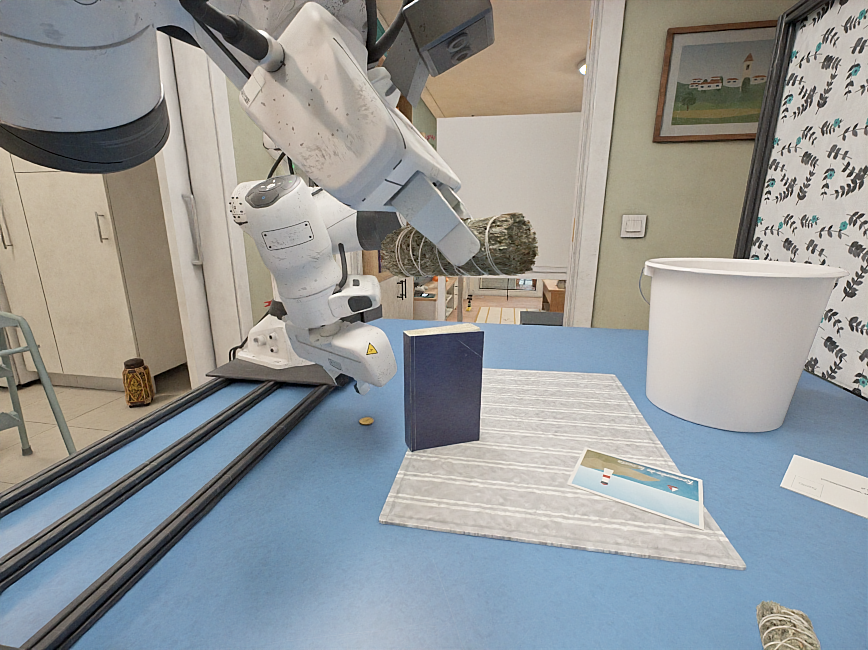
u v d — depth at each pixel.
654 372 0.742
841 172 0.866
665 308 0.693
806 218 0.961
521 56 3.503
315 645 0.323
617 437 0.631
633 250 1.580
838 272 0.612
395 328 1.296
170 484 0.521
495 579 0.383
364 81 0.147
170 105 1.383
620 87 1.455
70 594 0.366
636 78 1.439
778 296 0.580
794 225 1.003
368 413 0.717
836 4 0.903
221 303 1.570
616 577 0.386
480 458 0.573
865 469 0.557
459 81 4.125
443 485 0.514
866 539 0.433
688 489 0.505
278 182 0.470
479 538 0.433
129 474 0.508
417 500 0.486
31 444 1.994
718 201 1.485
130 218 2.358
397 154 0.153
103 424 2.194
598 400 0.763
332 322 0.545
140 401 2.389
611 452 0.589
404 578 0.384
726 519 0.462
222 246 1.508
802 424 0.682
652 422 0.688
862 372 0.801
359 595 0.366
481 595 0.367
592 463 0.559
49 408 2.380
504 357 1.019
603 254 1.604
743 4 1.333
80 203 2.254
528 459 0.571
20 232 2.381
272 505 0.482
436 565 0.399
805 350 0.620
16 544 0.423
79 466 0.544
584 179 1.559
